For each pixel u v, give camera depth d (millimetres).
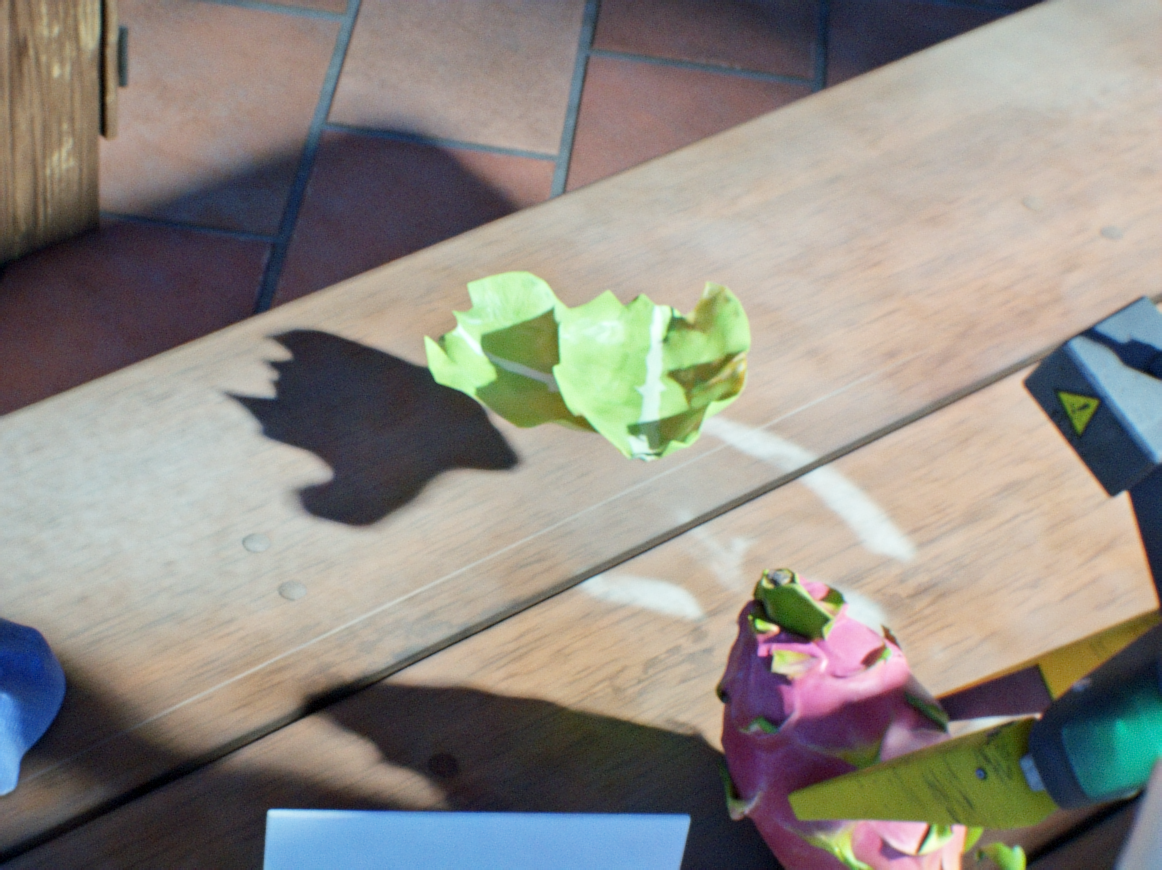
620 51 2786
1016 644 1062
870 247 1239
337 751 997
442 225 2553
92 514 1077
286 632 1038
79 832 961
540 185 2609
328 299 1184
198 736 997
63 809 967
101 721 999
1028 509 1119
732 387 1050
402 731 1006
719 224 1243
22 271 2458
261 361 1151
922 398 1165
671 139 2678
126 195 2550
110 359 2379
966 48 1363
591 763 1001
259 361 1151
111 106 2438
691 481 1116
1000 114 1324
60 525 1071
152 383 1136
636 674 1036
